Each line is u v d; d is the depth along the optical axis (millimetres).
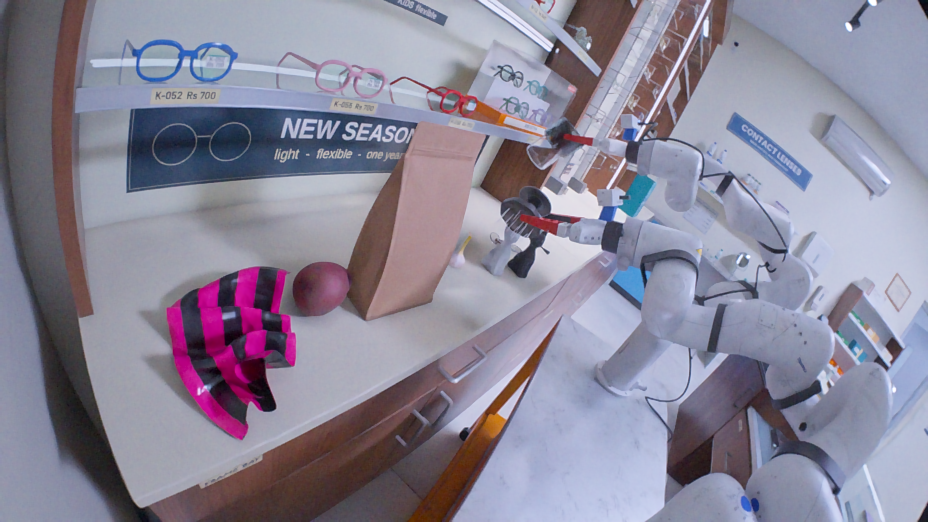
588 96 956
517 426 634
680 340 515
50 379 298
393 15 564
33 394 206
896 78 989
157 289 373
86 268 302
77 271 250
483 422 1203
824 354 318
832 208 2157
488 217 1031
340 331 478
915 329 1917
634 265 540
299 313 469
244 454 287
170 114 391
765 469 253
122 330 302
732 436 1120
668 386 2304
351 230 686
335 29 507
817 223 2288
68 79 156
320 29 488
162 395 281
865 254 1958
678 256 463
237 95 313
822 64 1798
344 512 924
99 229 377
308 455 445
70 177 203
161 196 453
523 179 1128
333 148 681
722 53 2533
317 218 668
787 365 360
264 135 545
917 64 691
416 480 1125
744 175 2697
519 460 570
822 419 296
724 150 2702
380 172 829
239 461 288
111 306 313
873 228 1864
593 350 955
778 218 580
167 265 409
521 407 679
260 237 551
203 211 531
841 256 2149
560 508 509
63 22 123
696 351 2814
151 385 281
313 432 406
